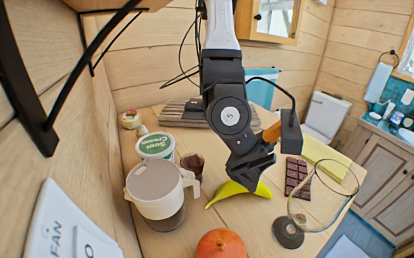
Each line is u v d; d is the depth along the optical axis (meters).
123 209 0.240
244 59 0.880
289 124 0.214
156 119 0.615
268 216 0.289
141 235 0.248
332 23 1.131
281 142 0.195
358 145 0.958
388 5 0.690
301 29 0.992
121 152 0.440
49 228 0.053
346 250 0.824
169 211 0.210
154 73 0.662
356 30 0.977
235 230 0.266
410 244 0.609
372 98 0.998
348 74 1.178
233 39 0.242
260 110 0.716
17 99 0.054
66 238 0.062
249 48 0.855
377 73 0.909
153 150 0.329
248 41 0.825
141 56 0.593
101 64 0.452
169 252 0.228
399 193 0.707
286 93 0.204
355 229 0.955
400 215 0.700
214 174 0.386
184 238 0.251
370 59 0.965
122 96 0.636
